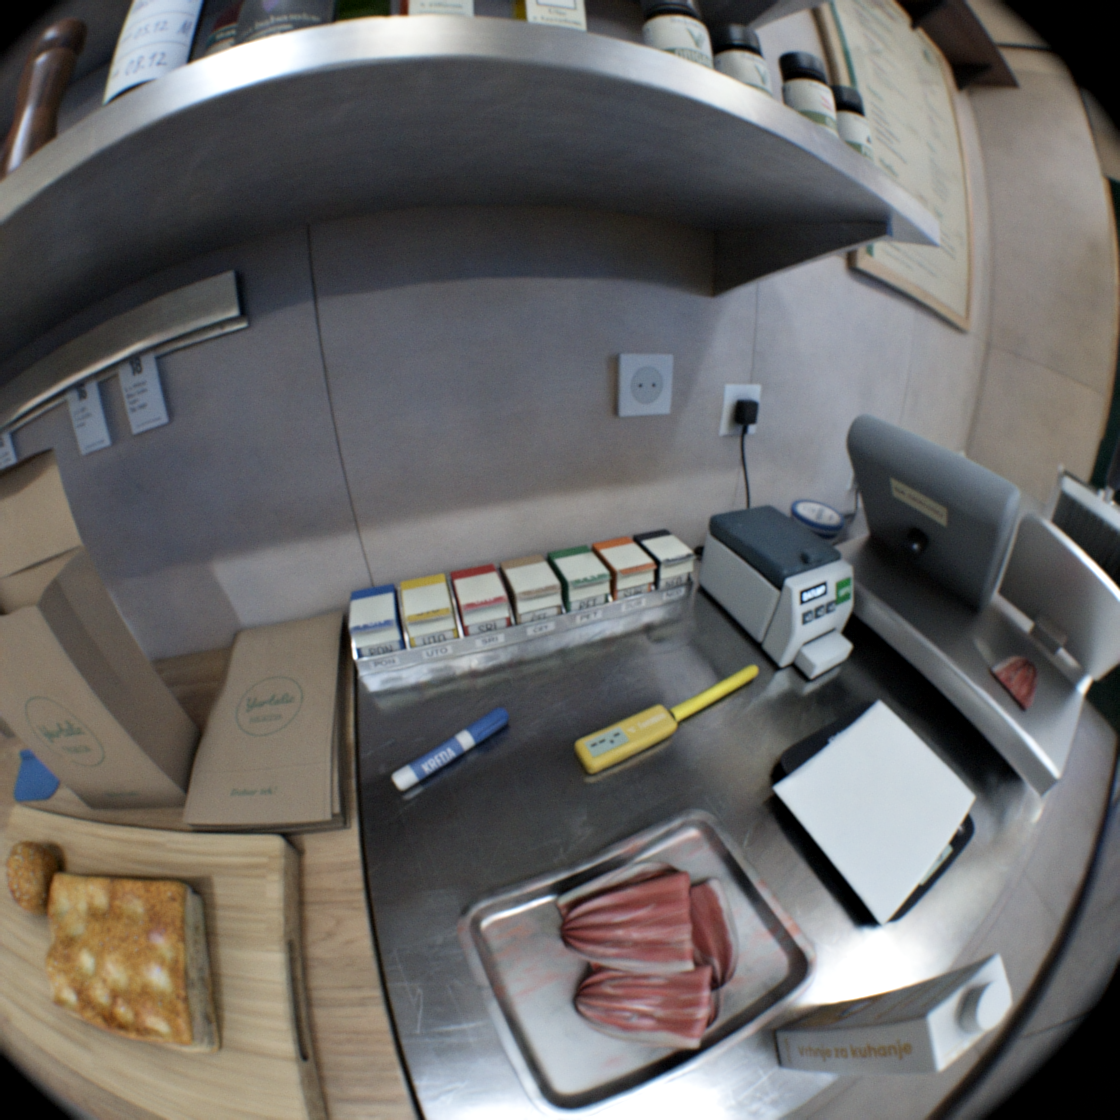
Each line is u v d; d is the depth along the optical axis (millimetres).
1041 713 208
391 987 190
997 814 195
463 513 543
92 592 237
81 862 170
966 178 382
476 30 86
